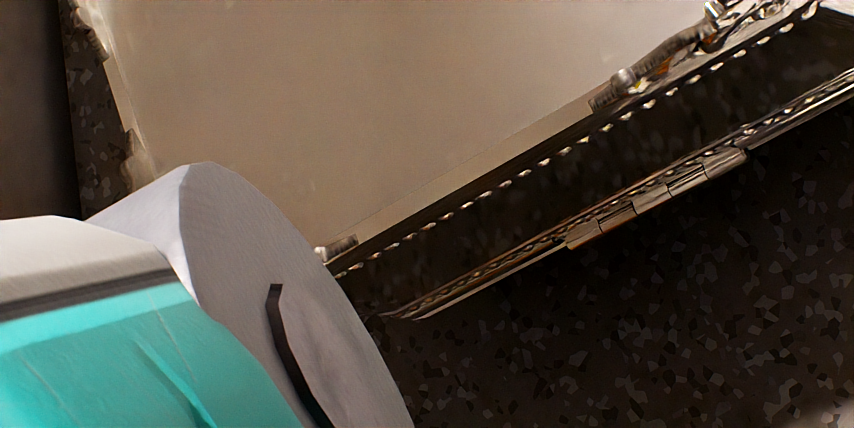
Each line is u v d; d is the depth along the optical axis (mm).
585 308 364
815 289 335
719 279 347
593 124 276
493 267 344
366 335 91
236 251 78
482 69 285
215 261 75
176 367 64
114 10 334
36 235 65
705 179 326
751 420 343
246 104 315
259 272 80
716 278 347
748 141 317
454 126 288
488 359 378
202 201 78
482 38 285
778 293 340
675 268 353
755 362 342
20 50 456
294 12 308
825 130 335
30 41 460
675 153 313
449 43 289
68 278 62
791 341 338
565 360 367
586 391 364
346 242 299
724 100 292
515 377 374
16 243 62
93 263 65
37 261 61
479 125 286
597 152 296
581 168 302
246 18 315
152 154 328
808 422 336
